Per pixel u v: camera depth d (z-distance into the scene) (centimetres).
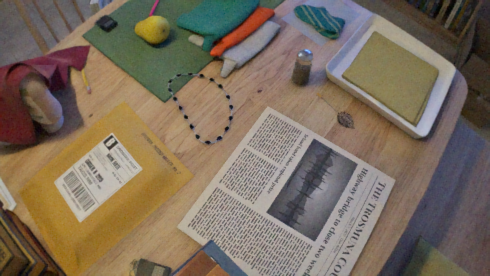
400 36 80.2
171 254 55.7
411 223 87.8
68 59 75.5
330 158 64.1
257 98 71.1
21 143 62.4
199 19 79.9
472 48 161.9
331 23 80.5
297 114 69.5
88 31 80.4
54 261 53.2
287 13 83.8
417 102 71.0
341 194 60.7
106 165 60.3
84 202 56.7
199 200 59.9
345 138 67.0
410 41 79.0
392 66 75.8
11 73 51.6
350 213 59.0
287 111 69.7
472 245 83.5
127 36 79.3
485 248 82.6
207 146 65.7
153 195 59.9
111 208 56.6
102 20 80.4
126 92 71.5
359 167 63.3
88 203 56.7
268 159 63.9
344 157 64.3
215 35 74.0
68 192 57.4
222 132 67.2
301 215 58.8
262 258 55.1
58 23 189.1
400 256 83.3
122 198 57.6
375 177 62.3
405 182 62.5
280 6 85.1
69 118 68.2
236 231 57.4
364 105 70.9
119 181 58.9
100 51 77.1
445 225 87.0
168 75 73.3
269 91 72.0
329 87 72.9
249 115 69.1
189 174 62.8
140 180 59.3
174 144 65.8
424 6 183.9
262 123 67.5
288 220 58.4
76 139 65.7
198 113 69.2
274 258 55.2
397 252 83.9
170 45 77.7
